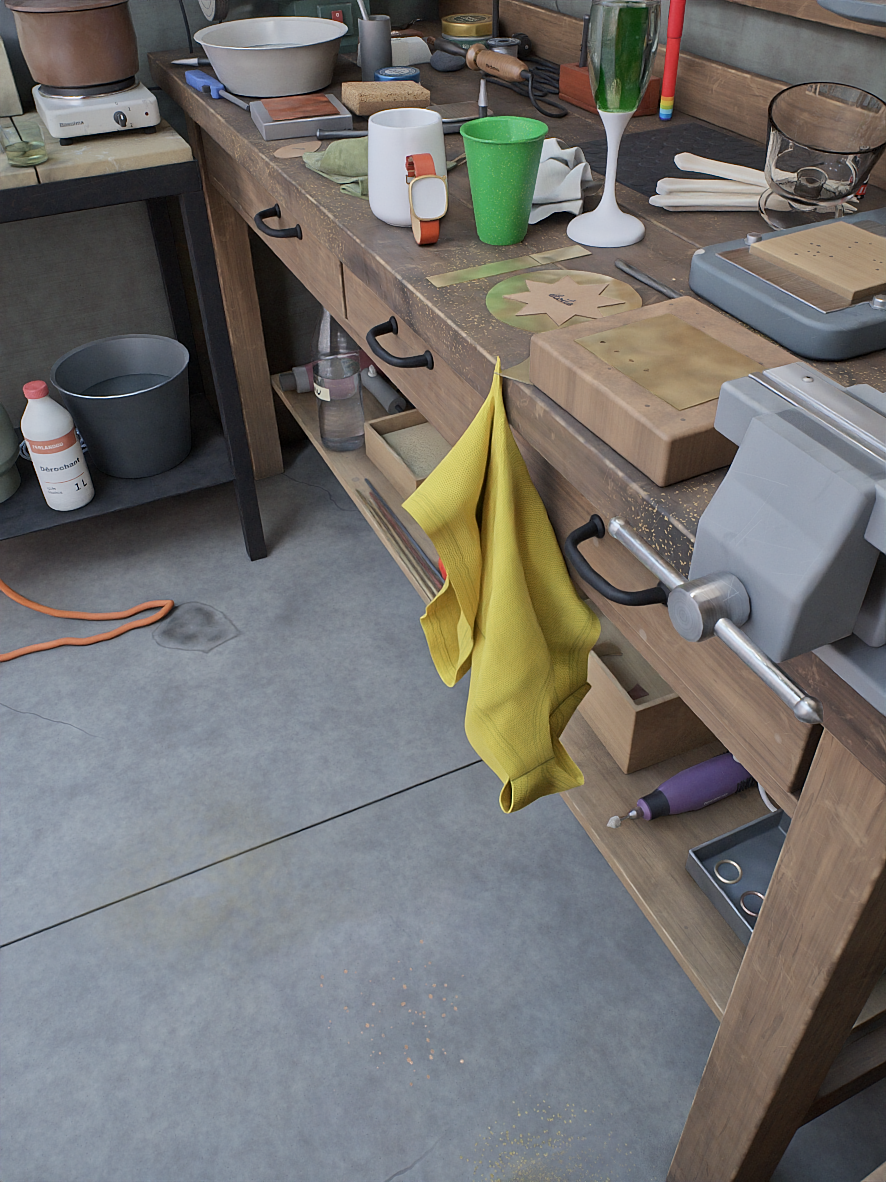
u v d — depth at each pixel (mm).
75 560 1988
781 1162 1102
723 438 634
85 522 2090
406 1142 1127
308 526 2062
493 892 1376
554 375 710
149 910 1366
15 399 1978
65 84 1470
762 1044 784
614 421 658
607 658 1384
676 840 1155
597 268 923
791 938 698
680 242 969
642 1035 1216
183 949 1319
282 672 1725
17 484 1829
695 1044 1206
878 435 444
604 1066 1188
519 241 976
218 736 1613
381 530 1644
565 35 1527
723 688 695
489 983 1273
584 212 1041
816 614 451
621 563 778
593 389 669
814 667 524
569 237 986
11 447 1768
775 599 452
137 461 1816
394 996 1262
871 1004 997
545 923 1338
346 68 1584
